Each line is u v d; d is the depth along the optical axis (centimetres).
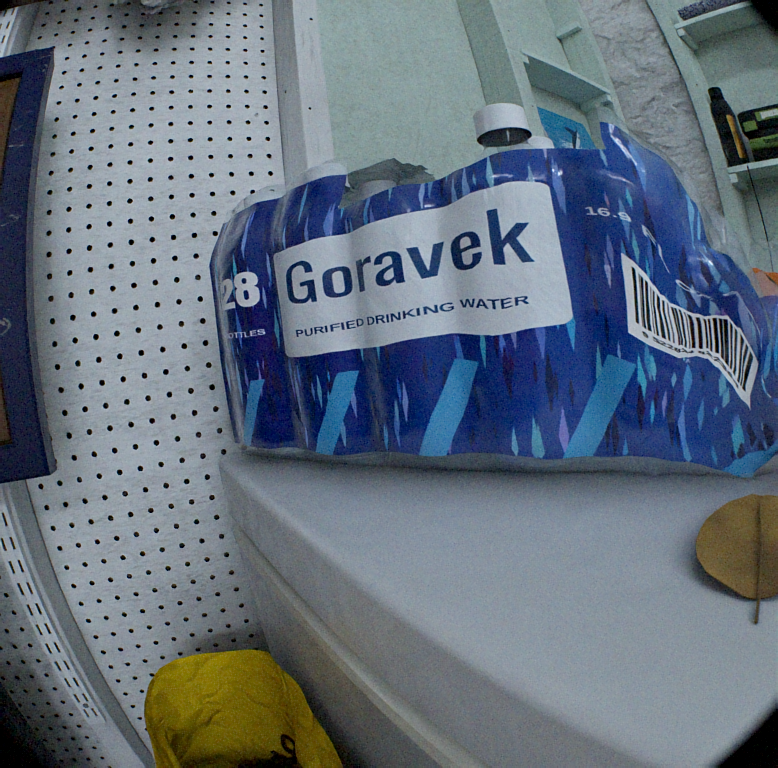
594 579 13.0
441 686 12.1
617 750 6.2
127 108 45.2
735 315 15.4
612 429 20.5
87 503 44.3
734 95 66.0
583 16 84.3
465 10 72.8
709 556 11.4
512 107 22.8
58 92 40.1
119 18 42.5
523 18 84.7
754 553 10.8
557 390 21.6
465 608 13.0
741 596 9.2
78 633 41.3
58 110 40.5
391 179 36.2
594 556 14.4
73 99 41.3
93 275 44.9
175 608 48.8
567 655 9.7
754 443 15.8
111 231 45.7
